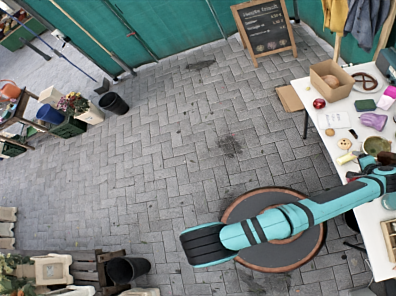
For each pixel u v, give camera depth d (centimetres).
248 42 199.1
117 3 189.4
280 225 46.2
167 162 210.9
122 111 253.4
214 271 154.6
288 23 181.5
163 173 207.1
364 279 117.2
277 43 200.7
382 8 81.4
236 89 221.3
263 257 111.2
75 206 226.7
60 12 183.4
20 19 531.6
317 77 98.2
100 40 234.4
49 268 139.4
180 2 201.3
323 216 48.6
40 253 172.4
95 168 239.2
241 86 221.0
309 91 110.5
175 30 237.5
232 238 47.4
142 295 141.8
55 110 241.2
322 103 99.5
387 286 101.3
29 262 139.6
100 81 288.2
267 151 183.3
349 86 91.5
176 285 157.7
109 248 191.2
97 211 213.8
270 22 181.4
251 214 124.2
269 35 193.2
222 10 218.0
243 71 229.0
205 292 148.7
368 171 63.4
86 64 357.5
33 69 463.2
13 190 283.1
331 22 123.5
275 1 163.5
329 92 95.3
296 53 209.9
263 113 199.6
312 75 102.5
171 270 164.9
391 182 53.6
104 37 230.6
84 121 275.9
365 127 92.9
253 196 128.4
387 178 53.9
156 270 169.0
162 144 221.9
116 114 260.1
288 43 200.6
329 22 128.8
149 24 222.8
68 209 228.4
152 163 216.3
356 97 100.2
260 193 127.8
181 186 195.4
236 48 248.2
